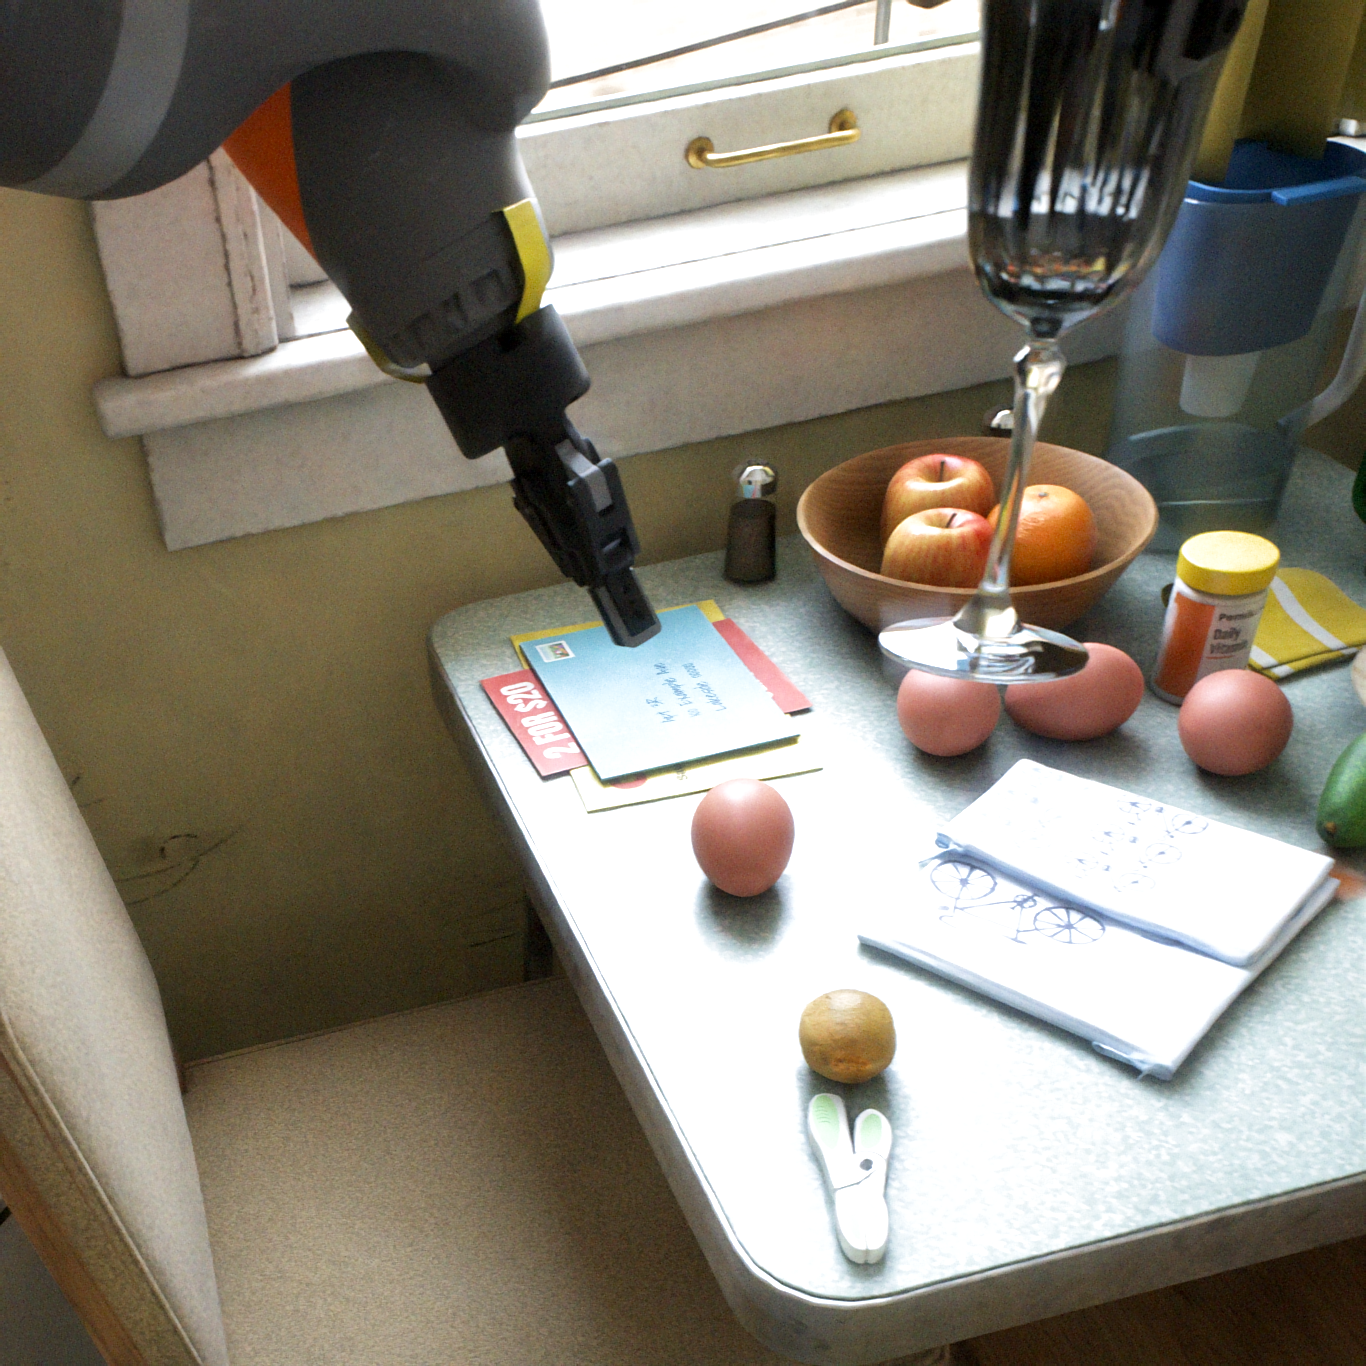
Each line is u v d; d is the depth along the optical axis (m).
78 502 1.132
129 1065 0.918
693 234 1.150
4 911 0.732
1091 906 0.865
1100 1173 0.746
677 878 0.939
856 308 1.146
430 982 1.515
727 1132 0.790
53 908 0.826
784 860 0.891
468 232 0.749
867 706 1.047
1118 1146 0.757
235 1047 1.515
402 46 0.666
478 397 0.792
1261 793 0.937
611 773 1.011
